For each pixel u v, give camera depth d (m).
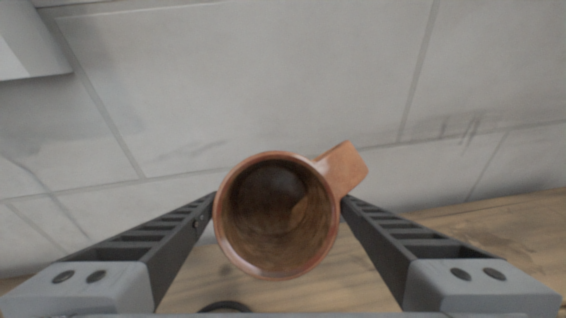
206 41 0.192
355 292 0.240
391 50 0.218
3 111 0.203
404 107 0.258
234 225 0.147
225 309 0.238
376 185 0.330
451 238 0.071
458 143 0.302
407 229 0.078
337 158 0.115
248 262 0.111
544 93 0.273
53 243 0.311
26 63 0.152
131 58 0.192
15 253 0.312
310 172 0.119
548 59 0.246
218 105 0.227
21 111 0.205
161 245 0.068
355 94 0.240
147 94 0.211
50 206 0.273
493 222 0.308
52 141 0.226
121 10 0.172
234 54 0.201
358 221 0.094
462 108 0.269
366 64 0.222
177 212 0.100
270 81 0.220
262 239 0.171
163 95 0.214
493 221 0.309
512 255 0.260
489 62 0.239
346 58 0.216
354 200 0.116
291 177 0.194
